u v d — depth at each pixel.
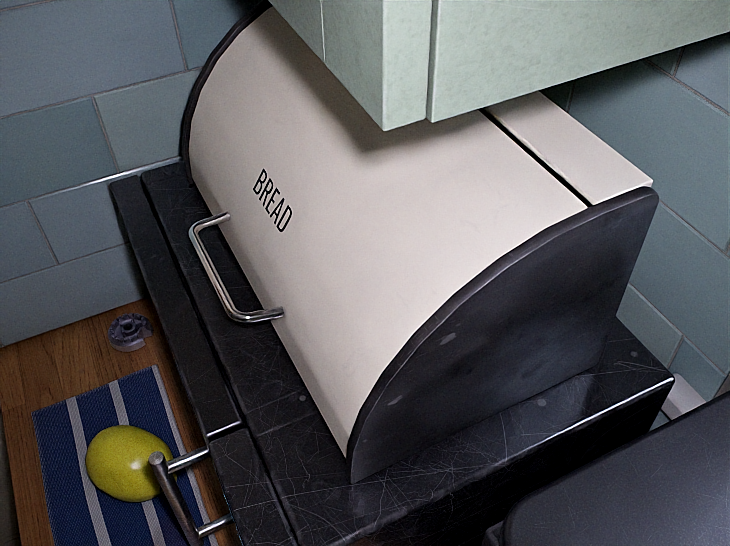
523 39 0.260
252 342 0.549
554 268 0.401
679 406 0.616
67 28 0.659
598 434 0.520
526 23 0.256
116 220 0.826
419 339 0.388
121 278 0.887
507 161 0.430
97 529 0.709
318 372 0.472
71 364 0.857
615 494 0.382
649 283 0.633
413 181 0.440
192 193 0.677
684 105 0.528
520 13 0.251
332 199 0.470
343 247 0.452
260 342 0.549
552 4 0.256
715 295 0.564
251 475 0.472
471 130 0.454
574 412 0.501
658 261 0.612
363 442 0.431
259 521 0.450
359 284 0.435
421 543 0.501
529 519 0.374
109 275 0.875
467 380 0.442
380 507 0.453
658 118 0.556
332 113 0.503
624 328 0.554
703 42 0.494
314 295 0.468
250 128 0.554
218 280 0.520
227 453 0.484
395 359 0.397
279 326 0.529
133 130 0.759
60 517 0.718
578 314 0.455
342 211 0.461
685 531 0.368
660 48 0.300
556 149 0.430
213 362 0.538
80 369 0.852
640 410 0.527
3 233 0.770
